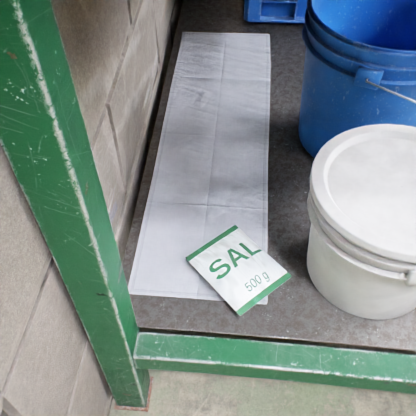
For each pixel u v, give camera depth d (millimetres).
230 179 896
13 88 329
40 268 489
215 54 1159
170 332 921
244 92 1064
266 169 912
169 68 1125
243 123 998
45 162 382
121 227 822
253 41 1193
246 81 1087
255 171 909
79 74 574
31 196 416
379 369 670
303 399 842
